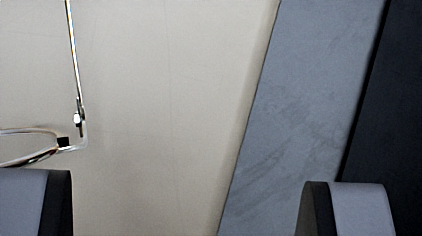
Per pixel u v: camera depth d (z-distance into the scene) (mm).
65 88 280
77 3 277
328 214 81
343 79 871
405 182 701
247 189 873
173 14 281
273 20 288
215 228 294
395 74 778
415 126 708
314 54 863
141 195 288
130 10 279
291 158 874
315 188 84
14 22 275
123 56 281
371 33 868
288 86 864
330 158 880
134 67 282
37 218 78
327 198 83
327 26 861
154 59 282
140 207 288
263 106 864
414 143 702
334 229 80
